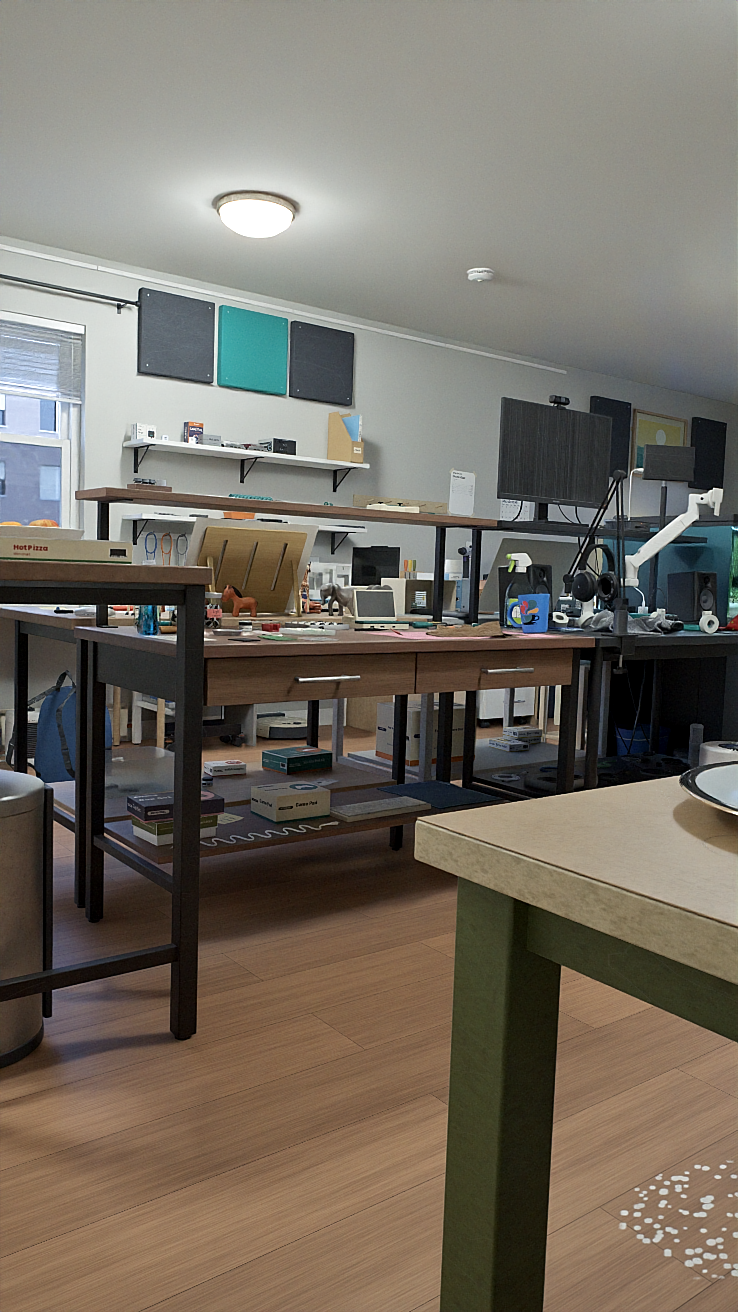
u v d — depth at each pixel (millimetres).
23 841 1775
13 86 3135
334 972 2254
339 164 3655
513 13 2639
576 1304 1241
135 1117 1631
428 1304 1233
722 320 5622
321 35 2779
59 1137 1567
